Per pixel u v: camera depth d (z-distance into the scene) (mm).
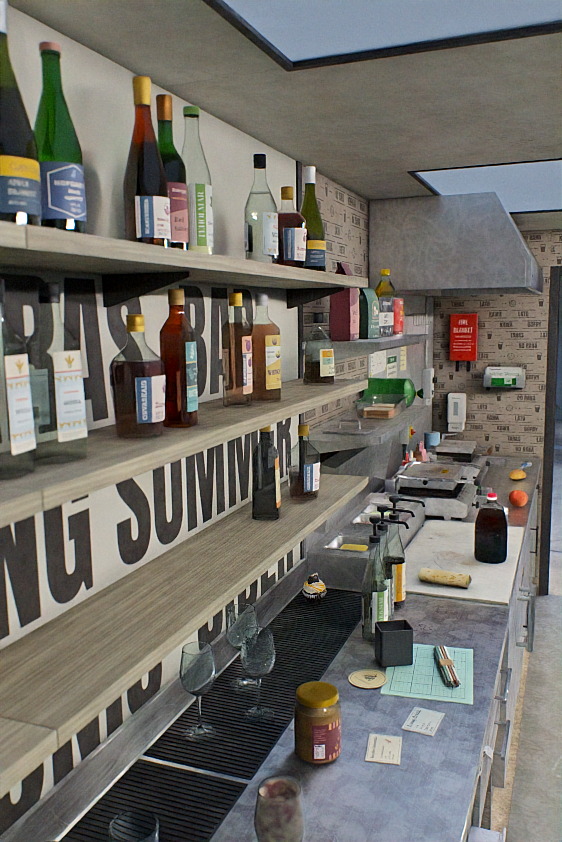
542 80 1600
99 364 1435
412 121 1925
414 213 3175
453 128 2005
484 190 3086
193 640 1850
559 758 3069
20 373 992
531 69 1526
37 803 1304
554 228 4478
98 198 1412
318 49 1414
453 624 2241
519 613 2948
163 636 1247
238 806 1425
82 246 981
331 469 2522
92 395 1418
